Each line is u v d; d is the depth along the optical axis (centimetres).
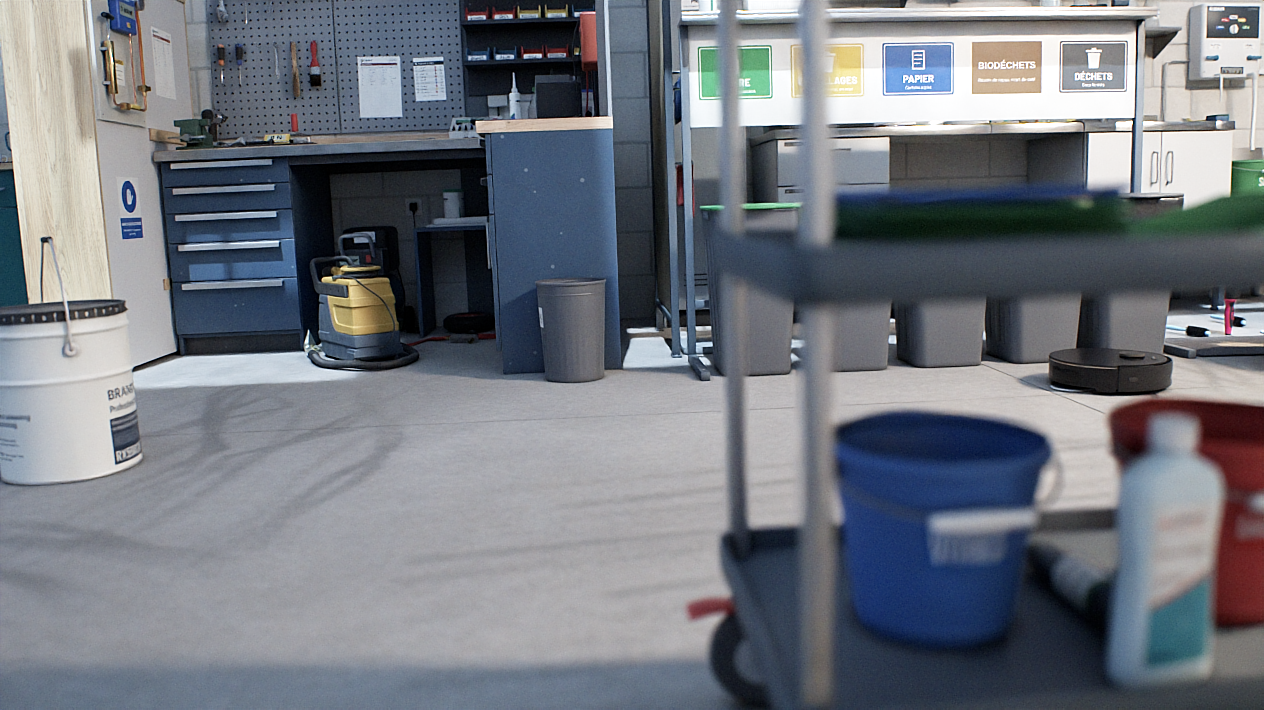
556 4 473.4
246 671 125.3
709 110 345.1
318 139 476.6
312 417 283.9
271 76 471.1
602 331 328.8
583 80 479.6
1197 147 437.3
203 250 415.0
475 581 154.3
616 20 477.6
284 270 418.1
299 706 115.9
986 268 68.5
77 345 217.6
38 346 213.5
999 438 98.5
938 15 335.4
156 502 202.5
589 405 287.5
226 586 154.9
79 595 152.2
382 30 470.6
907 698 80.5
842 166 430.4
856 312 322.9
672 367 348.4
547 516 185.8
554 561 162.0
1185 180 439.3
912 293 68.5
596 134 336.0
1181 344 354.1
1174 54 493.8
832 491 72.1
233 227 414.2
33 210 359.1
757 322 321.7
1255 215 101.1
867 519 89.1
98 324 221.6
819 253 67.9
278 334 427.0
